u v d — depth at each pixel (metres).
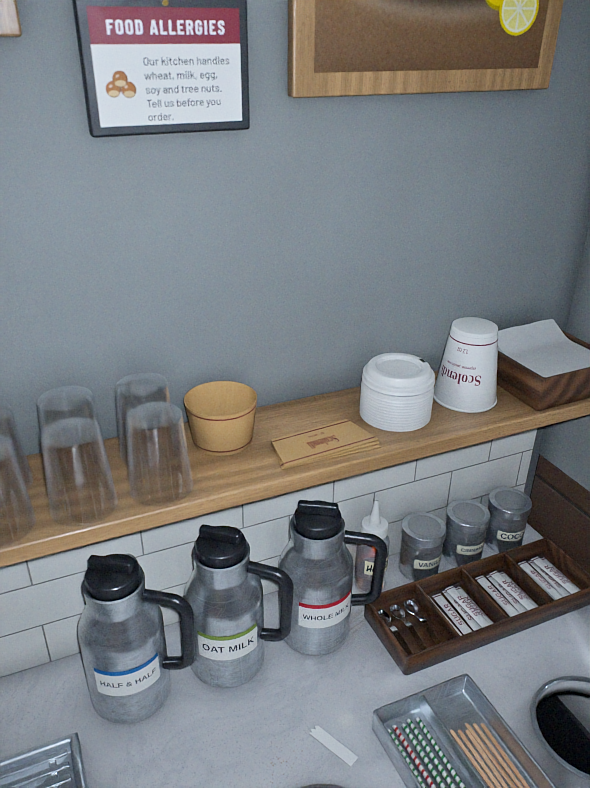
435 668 0.983
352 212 0.863
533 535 1.238
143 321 0.815
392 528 1.158
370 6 0.737
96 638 0.835
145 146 0.727
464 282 0.988
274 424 0.897
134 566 0.843
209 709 0.921
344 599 0.965
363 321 0.947
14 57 0.643
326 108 0.788
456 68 0.811
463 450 1.141
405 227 0.905
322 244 0.866
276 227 0.830
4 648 0.942
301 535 0.931
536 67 0.854
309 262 0.870
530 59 0.845
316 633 0.975
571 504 1.188
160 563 0.986
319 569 0.931
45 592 0.927
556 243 1.026
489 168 0.916
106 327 0.800
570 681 0.972
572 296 1.091
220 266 0.823
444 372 0.933
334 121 0.799
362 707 0.926
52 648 0.976
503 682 0.963
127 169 0.730
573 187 0.990
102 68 0.661
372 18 0.744
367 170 0.845
